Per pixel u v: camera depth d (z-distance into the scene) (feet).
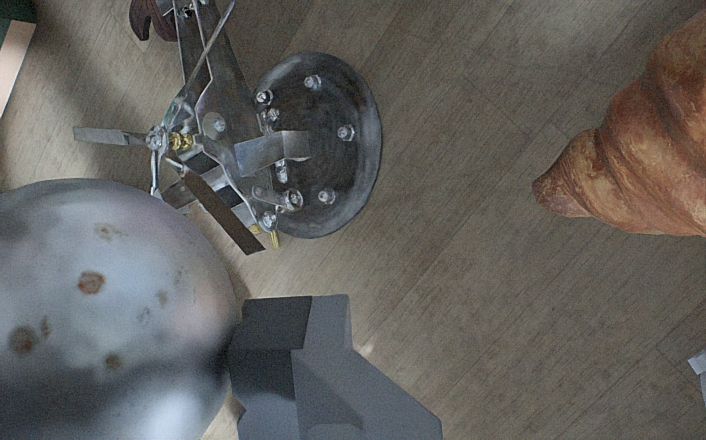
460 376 1.085
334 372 0.301
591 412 0.974
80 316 0.290
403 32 1.119
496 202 1.041
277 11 1.264
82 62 1.589
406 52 1.118
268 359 0.326
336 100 1.181
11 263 0.294
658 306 0.920
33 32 1.674
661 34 0.906
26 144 1.727
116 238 0.309
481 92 1.048
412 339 1.131
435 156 1.095
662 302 0.917
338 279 1.209
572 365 0.987
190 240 0.337
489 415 1.060
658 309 0.920
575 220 0.977
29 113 1.714
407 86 1.119
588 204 0.736
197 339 0.317
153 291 0.306
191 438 0.333
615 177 0.709
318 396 0.304
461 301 1.079
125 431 0.301
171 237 0.327
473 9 1.051
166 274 0.313
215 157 1.041
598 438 0.970
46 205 0.314
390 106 1.138
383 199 1.152
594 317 0.967
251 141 1.047
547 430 1.010
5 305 0.288
